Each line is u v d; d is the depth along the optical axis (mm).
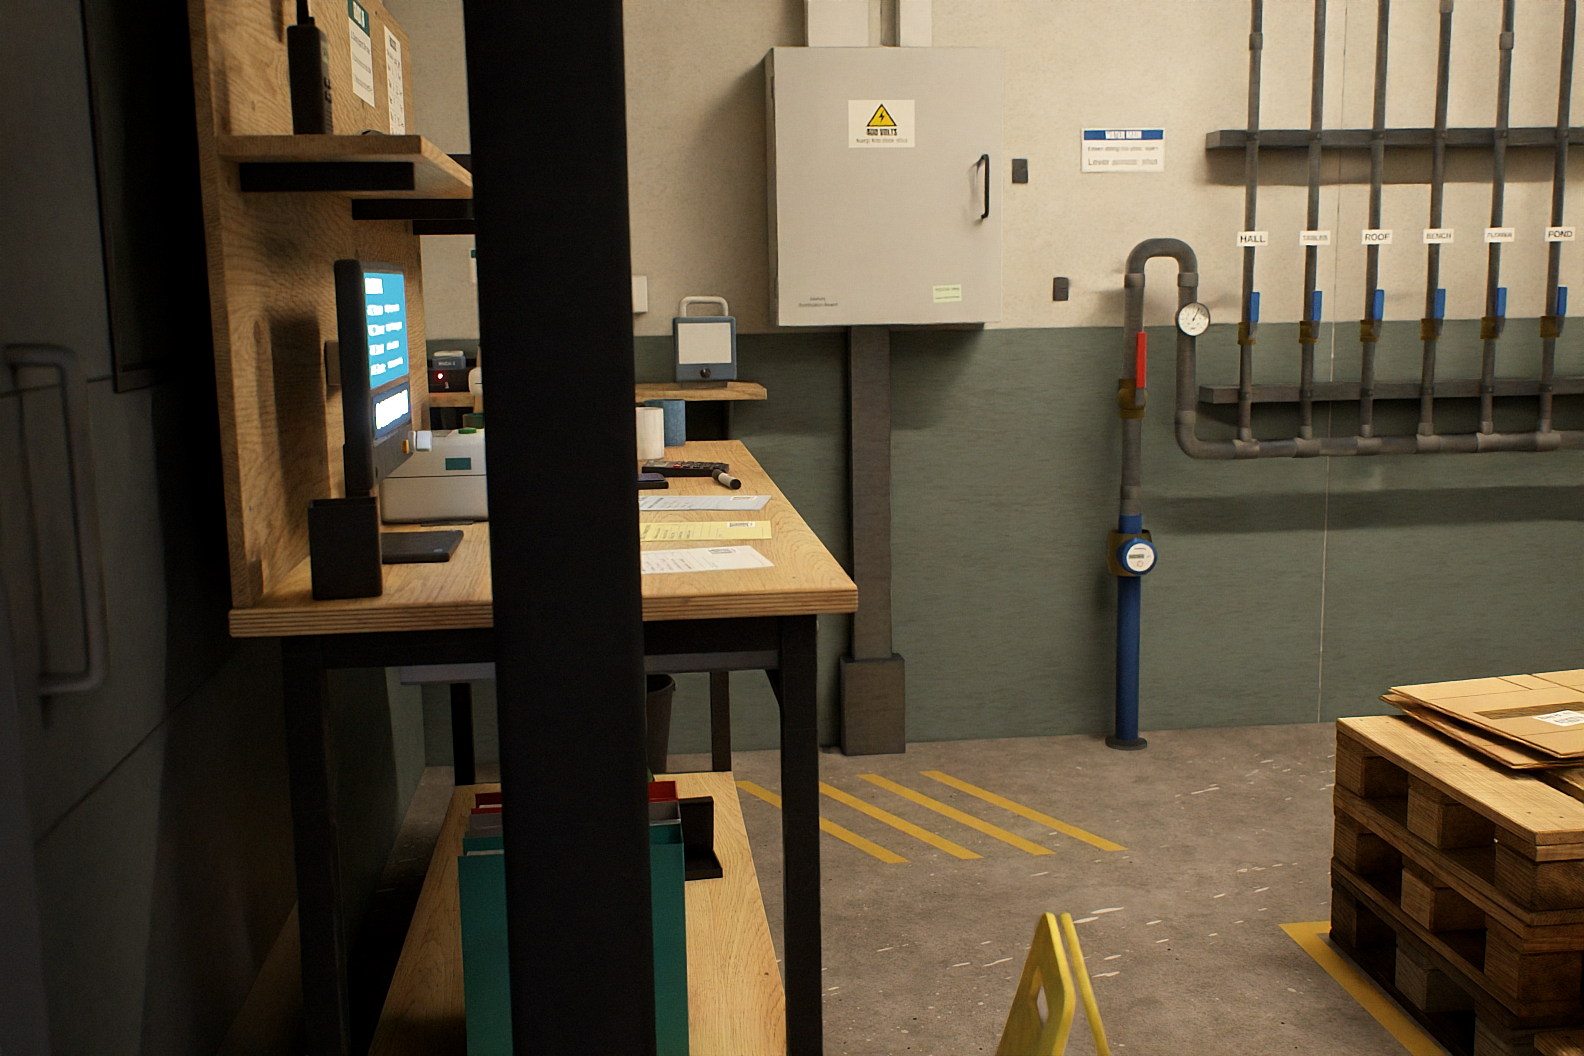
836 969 2784
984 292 3788
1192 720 4226
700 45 3805
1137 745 4046
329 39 2182
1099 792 3719
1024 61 3902
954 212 3749
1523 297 4150
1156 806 3615
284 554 1779
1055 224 3974
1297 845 3355
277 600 1645
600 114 1373
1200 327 3901
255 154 1544
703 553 1880
